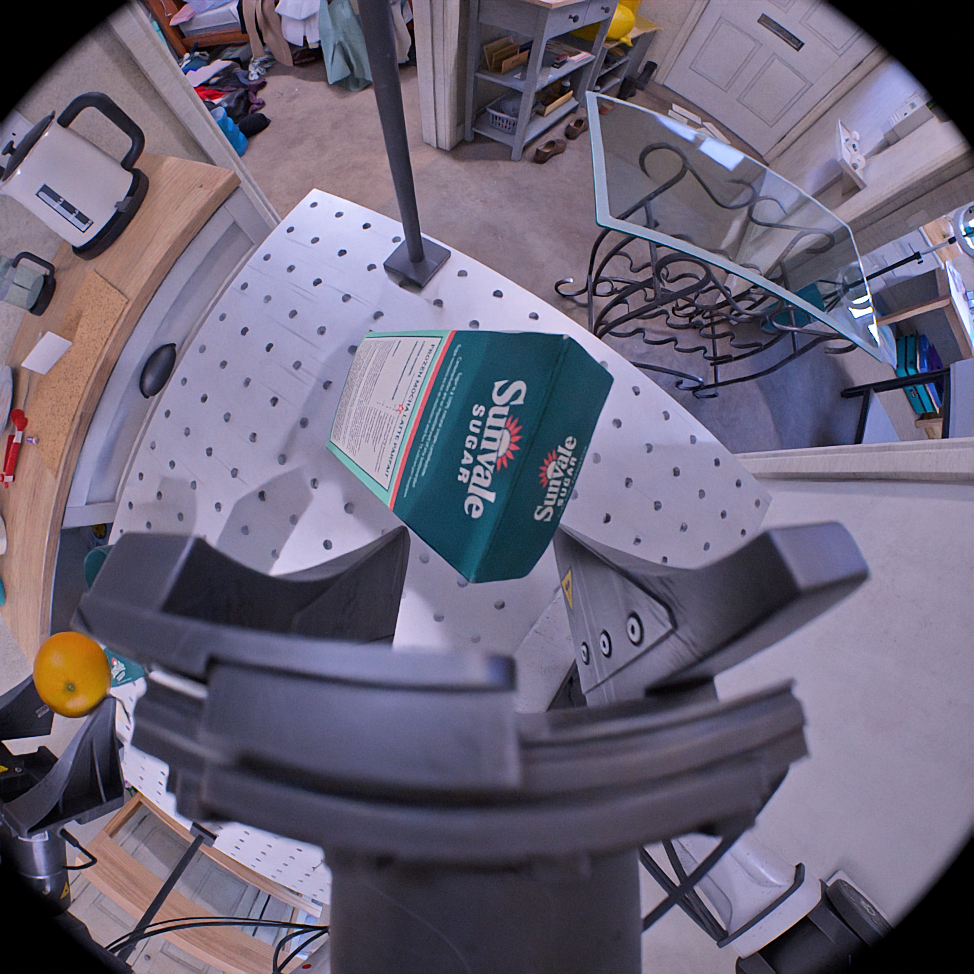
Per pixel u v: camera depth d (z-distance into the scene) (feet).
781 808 0.696
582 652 0.354
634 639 0.229
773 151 3.700
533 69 2.167
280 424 1.174
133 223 0.891
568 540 0.410
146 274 0.922
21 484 0.898
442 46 1.946
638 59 3.262
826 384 4.272
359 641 0.291
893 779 0.380
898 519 0.873
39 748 0.278
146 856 2.491
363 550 0.341
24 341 0.852
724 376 4.127
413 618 1.230
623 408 1.242
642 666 0.223
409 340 0.552
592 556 0.327
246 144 3.460
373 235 1.159
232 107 3.032
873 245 1.511
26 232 0.569
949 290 1.915
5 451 0.805
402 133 0.550
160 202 0.898
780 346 4.178
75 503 1.083
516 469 0.353
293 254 1.142
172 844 3.155
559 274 3.944
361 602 0.301
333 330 1.170
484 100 3.307
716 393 3.734
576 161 3.875
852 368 4.319
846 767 0.579
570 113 3.818
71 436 0.927
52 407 0.896
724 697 1.350
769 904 0.226
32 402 0.877
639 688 0.224
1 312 0.676
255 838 1.235
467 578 0.381
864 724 0.620
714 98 3.460
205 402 1.148
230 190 0.988
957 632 0.421
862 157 1.137
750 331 4.133
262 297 1.144
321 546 1.201
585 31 2.192
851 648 0.860
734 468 1.282
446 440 0.441
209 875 3.089
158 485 1.147
